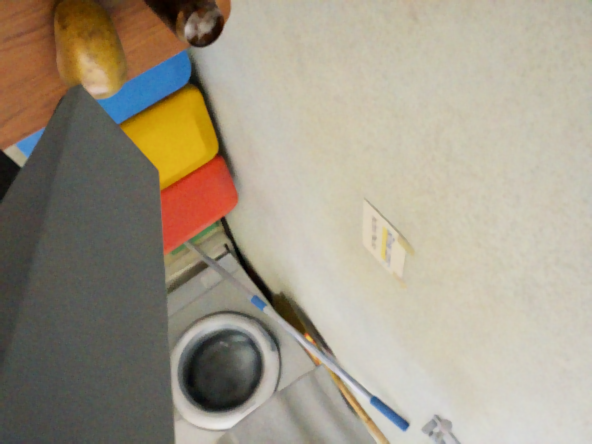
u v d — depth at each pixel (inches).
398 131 21.84
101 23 19.81
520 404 27.64
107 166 2.98
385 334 42.67
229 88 39.46
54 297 2.02
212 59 38.80
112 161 3.07
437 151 20.21
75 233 2.36
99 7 20.24
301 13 23.03
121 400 2.10
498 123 16.33
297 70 26.94
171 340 86.00
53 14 20.87
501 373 27.39
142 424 2.15
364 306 43.15
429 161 21.14
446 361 33.71
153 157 45.08
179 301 89.38
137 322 2.49
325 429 43.19
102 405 1.98
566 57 12.85
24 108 22.84
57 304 2.02
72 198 2.48
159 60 25.43
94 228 2.53
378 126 23.07
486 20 14.32
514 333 23.56
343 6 19.89
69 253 2.25
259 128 38.89
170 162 46.80
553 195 16.11
